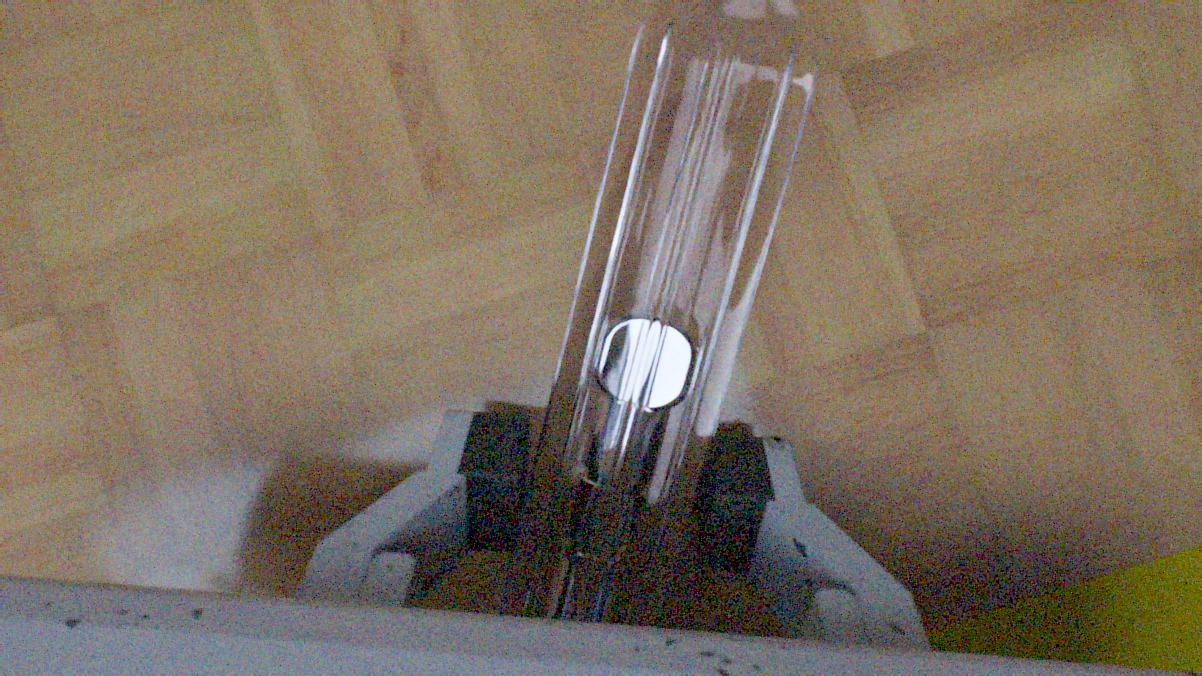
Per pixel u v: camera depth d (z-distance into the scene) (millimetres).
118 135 158
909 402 153
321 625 86
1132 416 152
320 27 159
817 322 154
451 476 118
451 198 156
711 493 124
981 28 156
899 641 99
